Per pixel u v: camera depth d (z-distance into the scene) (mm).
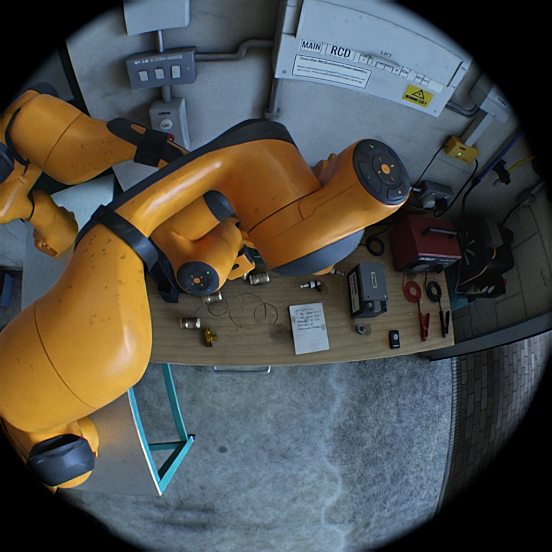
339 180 233
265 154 249
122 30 325
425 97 403
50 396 139
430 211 961
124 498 1105
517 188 722
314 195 246
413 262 824
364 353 811
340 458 1353
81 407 159
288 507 1206
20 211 521
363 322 847
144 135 332
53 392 140
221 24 361
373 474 1308
